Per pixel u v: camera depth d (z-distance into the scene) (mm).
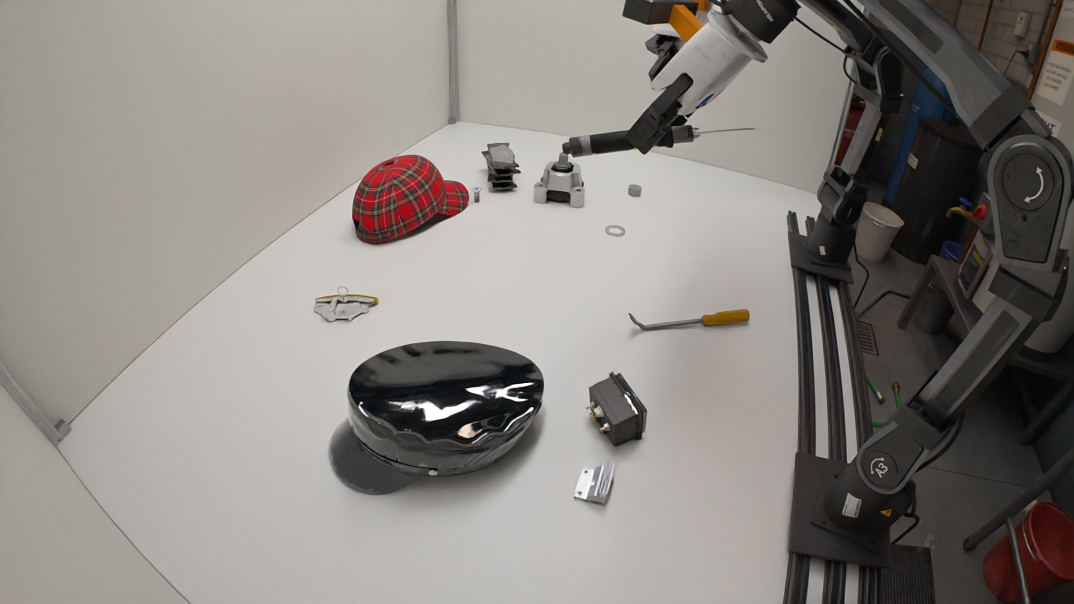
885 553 395
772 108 1089
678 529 475
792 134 1105
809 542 422
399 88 1156
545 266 849
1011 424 1351
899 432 333
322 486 499
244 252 833
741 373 659
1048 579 685
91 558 196
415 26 1122
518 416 529
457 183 1026
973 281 1244
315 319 724
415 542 457
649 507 498
